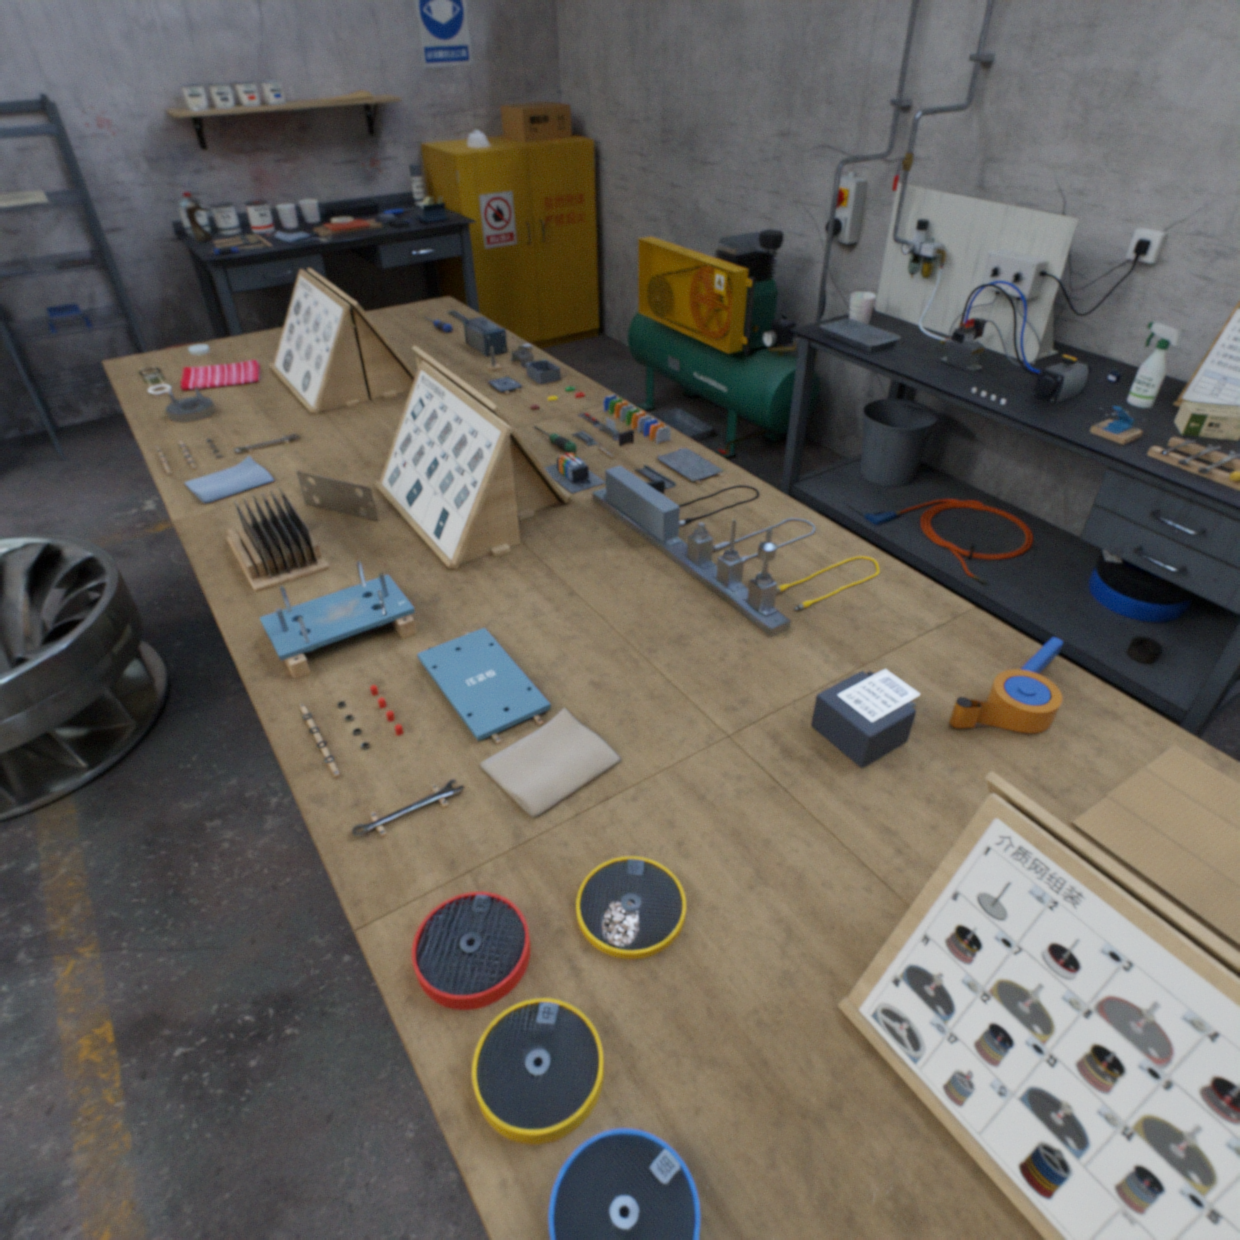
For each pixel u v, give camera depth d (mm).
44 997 1854
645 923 1102
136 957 1928
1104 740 1360
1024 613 2653
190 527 1928
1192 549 2120
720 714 1417
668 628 1608
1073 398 2478
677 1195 822
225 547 1857
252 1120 1648
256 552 1756
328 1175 1570
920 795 1272
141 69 3745
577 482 2064
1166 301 2553
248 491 2064
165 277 4210
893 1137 895
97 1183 1563
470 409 1773
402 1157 1593
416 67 4350
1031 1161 835
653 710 1427
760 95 3601
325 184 4395
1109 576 2627
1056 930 838
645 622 1624
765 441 4078
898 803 1260
